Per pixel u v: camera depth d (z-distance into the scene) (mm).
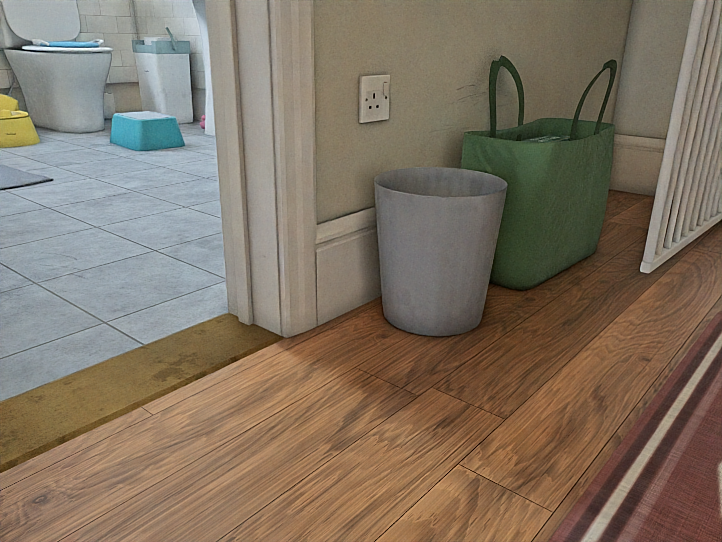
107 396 958
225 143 1108
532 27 1621
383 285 1205
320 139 1114
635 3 2117
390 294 1184
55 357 1077
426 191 1287
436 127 1391
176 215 1903
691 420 922
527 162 1275
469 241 1089
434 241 1082
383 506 750
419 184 1279
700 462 832
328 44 1072
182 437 871
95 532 707
